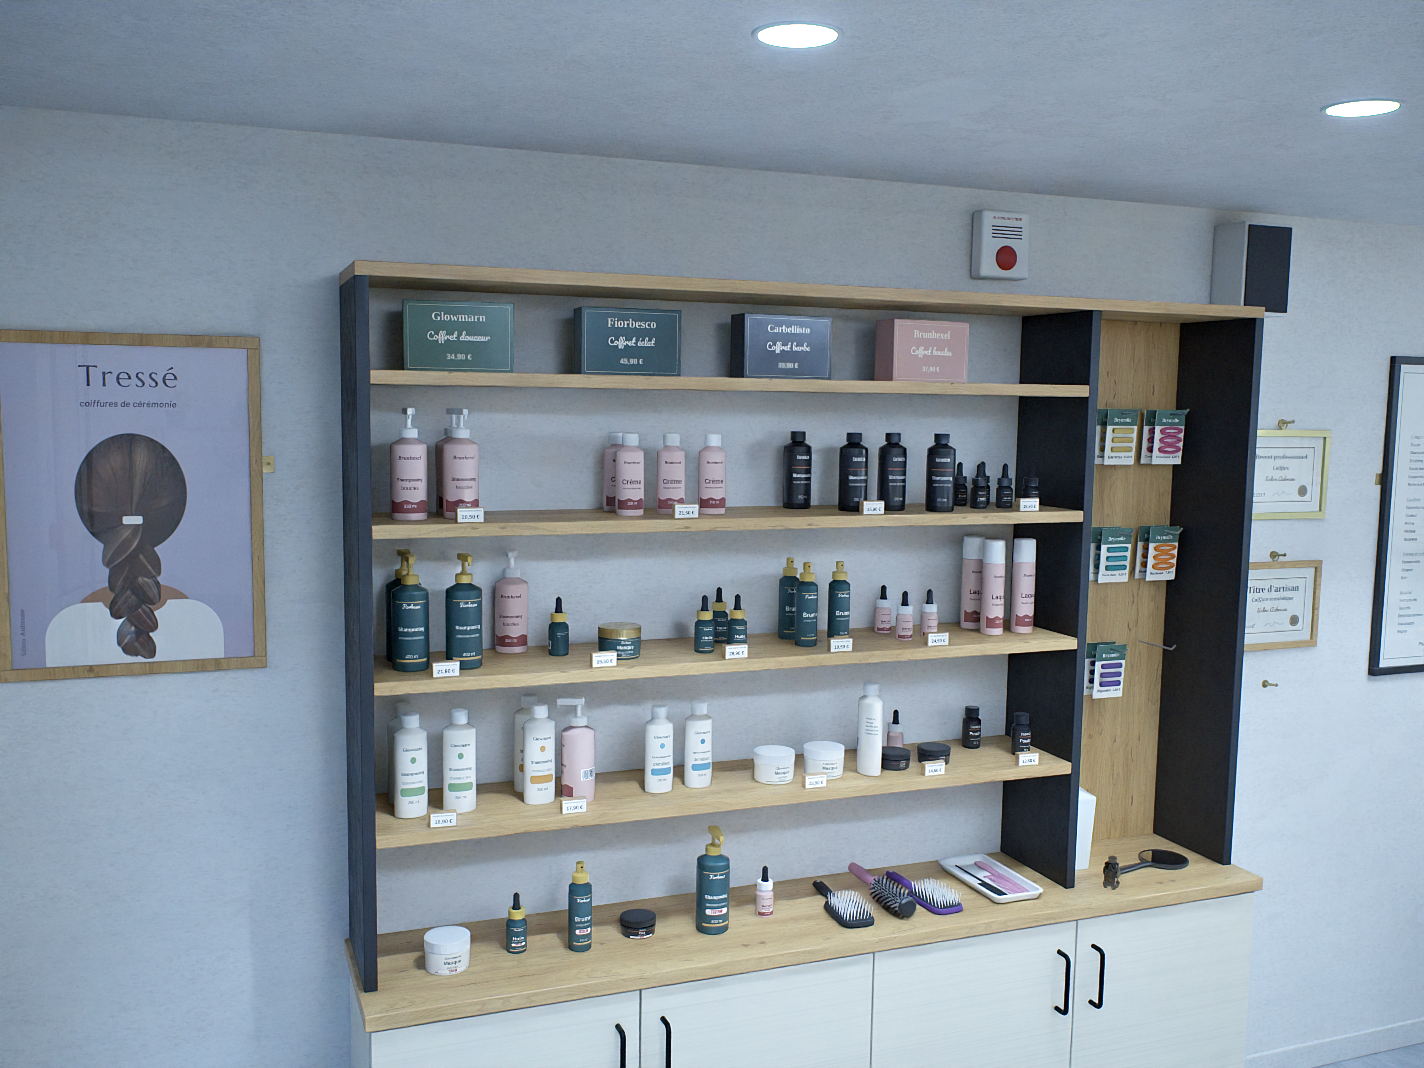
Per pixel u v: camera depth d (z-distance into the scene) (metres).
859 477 2.672
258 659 2.437
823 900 2.800
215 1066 2.506
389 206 2.453
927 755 2.812
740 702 2.832
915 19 1.634
